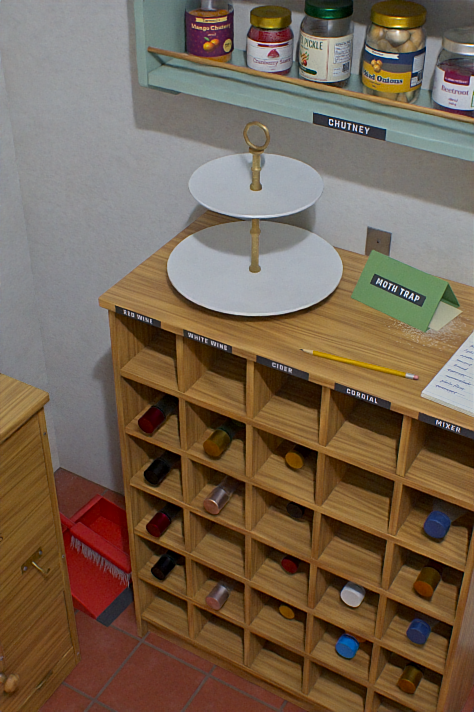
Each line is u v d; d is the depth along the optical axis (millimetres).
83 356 2074
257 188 1404
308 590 1660
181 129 1631
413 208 1486
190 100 1592
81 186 1817
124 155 1725
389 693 1640
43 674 1798
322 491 1469
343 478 1535
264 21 1355
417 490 1474
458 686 1664
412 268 1426
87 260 1913
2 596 1597
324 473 1449
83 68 1670
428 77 1366
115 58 1624
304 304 1404
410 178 1463
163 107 1627
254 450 1507
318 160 1528
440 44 1333
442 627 1601
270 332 1404
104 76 1656
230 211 1345
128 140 1702
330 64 1338
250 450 1503
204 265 1504
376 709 1735
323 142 1506
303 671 1737
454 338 1394
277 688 1837
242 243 1556
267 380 1466
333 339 1391
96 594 2034
